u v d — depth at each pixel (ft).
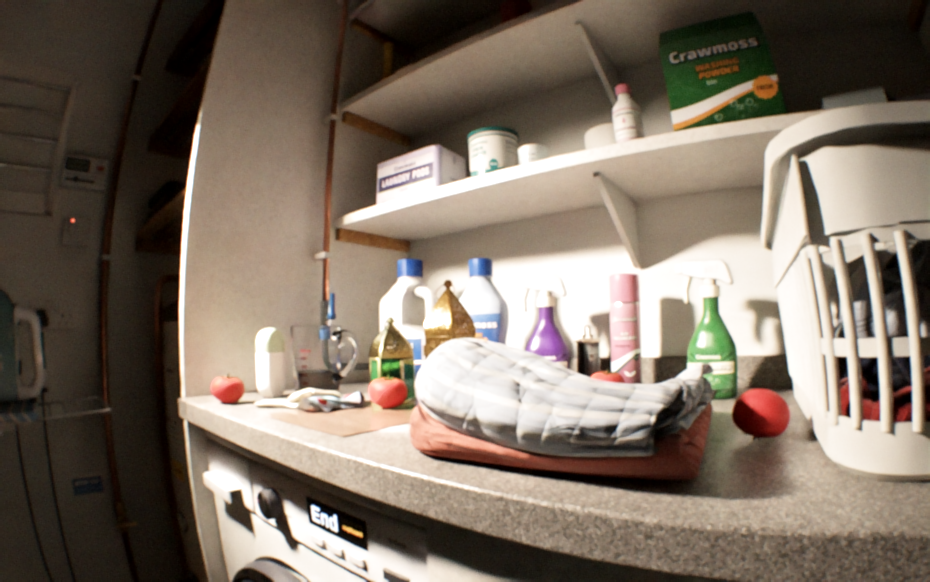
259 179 2.901
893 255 1.143
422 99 3.377
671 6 2.111
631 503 0.866
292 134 3.115
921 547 0.457
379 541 1.471
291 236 3.122
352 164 3.596
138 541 3.499
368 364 3.512
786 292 1.441
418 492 1.139
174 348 3.117
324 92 3.346
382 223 3.362
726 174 2.223
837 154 0.718
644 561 0.776
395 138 3.928
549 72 2.984
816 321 0.907
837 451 0.835
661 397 0.959
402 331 3.163
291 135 3.108
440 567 1.239
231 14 2.600
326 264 3.218
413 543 1.370
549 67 2.915
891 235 0.658
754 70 1.822
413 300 3.255
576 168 2.265
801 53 2.111
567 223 3.160
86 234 3.329
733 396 2.039
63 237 3.134
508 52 2.735
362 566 1.514
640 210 2.836
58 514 2.823
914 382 0.642
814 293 0.904
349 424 1.785
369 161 3.750
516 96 3.359
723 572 0.679
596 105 3.016
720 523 0.706
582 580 0.969
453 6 3.462
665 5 2.111
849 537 0.547
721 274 2.099
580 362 2.758
